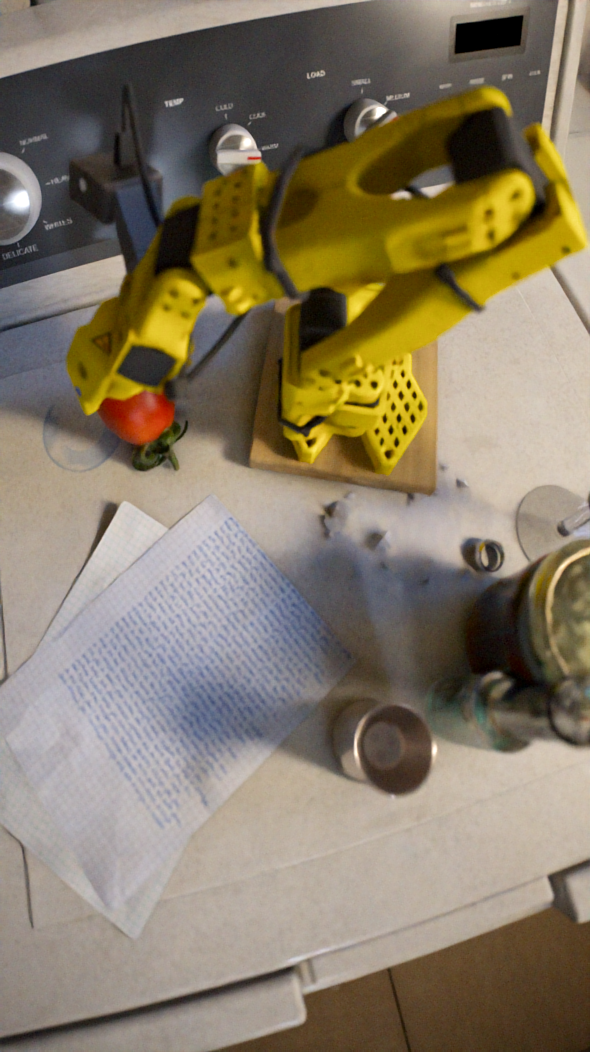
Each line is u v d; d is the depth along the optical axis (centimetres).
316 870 29.5
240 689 33.8
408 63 41.7
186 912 28.9
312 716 32.9
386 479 37.4
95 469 40.7
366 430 37.2
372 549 37.1
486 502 37.8
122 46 37.6
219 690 33.8
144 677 34.4
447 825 29.9
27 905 29.4
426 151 20.6
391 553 36.9
